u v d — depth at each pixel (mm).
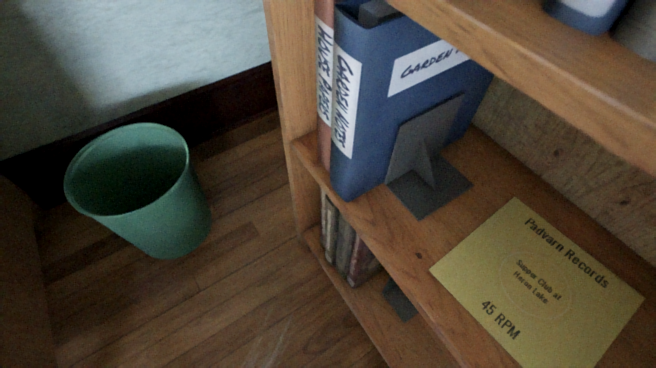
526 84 162
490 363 362
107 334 773
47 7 673
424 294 404
